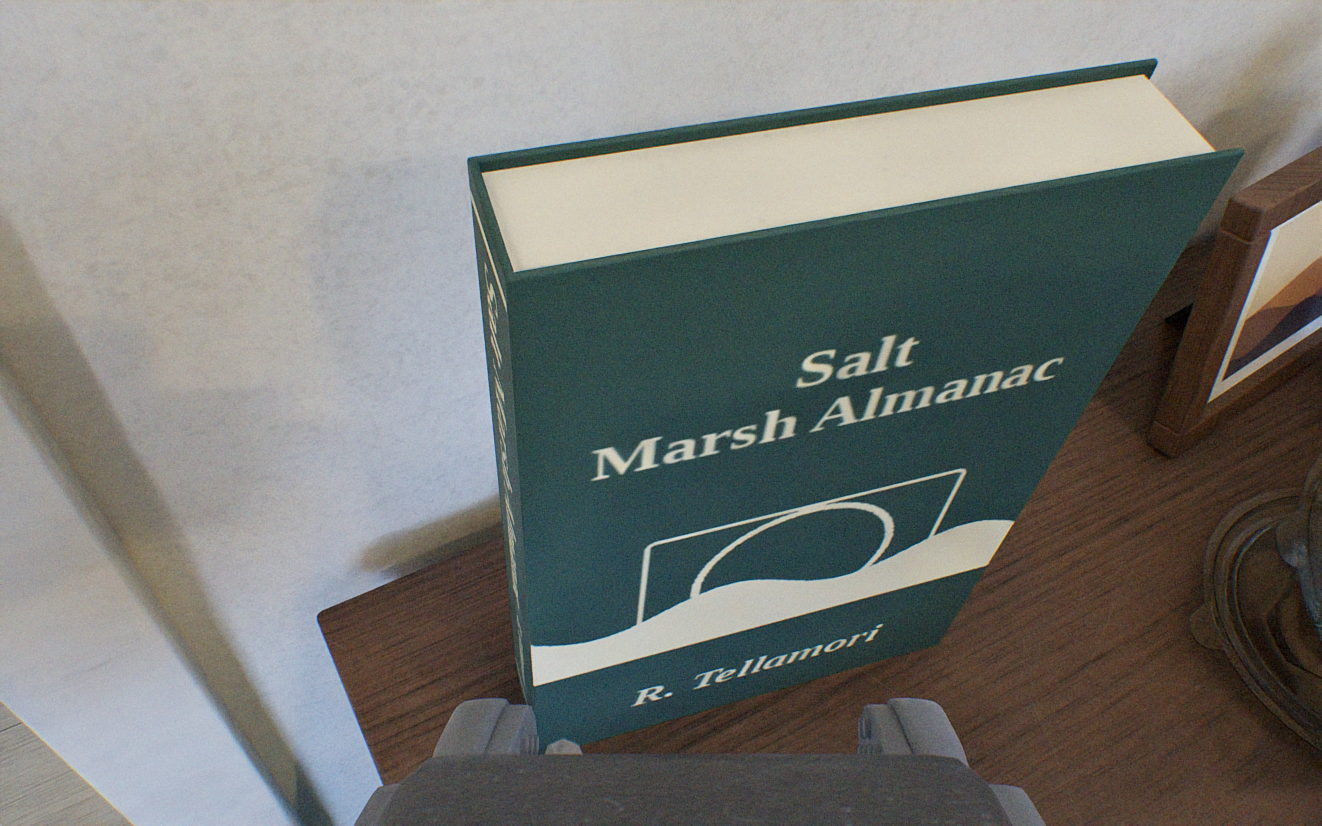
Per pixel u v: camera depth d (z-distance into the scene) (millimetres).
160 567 374
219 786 476
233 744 454
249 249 293
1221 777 387
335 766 563
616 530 266
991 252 224
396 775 366
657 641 327
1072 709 399
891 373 248
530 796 53
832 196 210
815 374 239
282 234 295
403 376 363
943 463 292
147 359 304
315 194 291
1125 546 444
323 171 287
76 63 234
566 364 209
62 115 241
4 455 280
